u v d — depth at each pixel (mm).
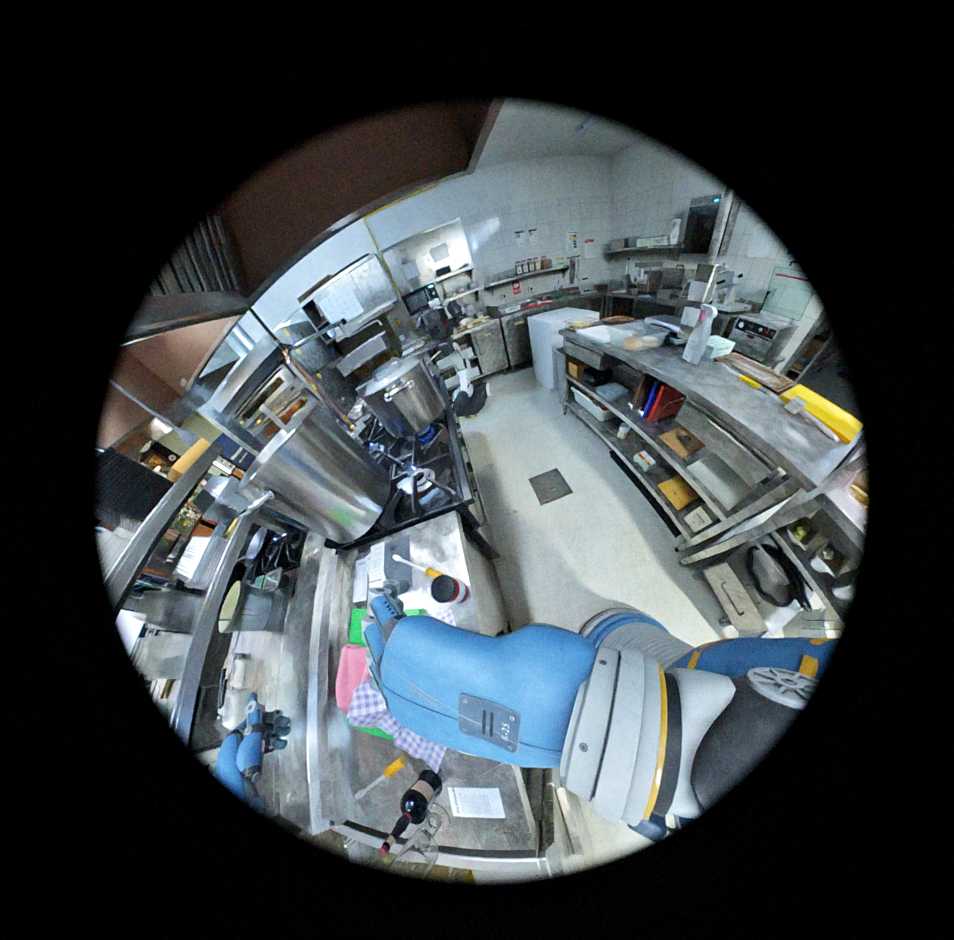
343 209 427
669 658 356
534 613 1052
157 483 195
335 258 1405
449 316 1597
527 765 61
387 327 2312
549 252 1860
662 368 658
